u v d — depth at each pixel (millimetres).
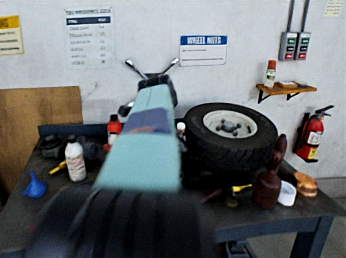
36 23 951
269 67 1036
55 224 93
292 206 608
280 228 625
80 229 95
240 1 996
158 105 299
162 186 138
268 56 1100
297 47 1063
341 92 1229
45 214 98
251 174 757
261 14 1024
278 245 1201
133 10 972
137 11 975
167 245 81
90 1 944
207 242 80
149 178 148
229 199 626
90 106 1098
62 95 1058
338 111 1276
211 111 927
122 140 205
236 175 762
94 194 118
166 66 1067
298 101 1217
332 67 1164
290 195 601
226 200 630
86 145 875
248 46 1072
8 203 656
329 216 585
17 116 1073
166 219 93
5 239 539
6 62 991
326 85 1201
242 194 670
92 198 114
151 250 80
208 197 649
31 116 1079
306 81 1177
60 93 1054
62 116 1092
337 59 1149
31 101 1054
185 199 108
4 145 1120
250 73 1121
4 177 1190
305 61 1133
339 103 1255
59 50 999
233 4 998
